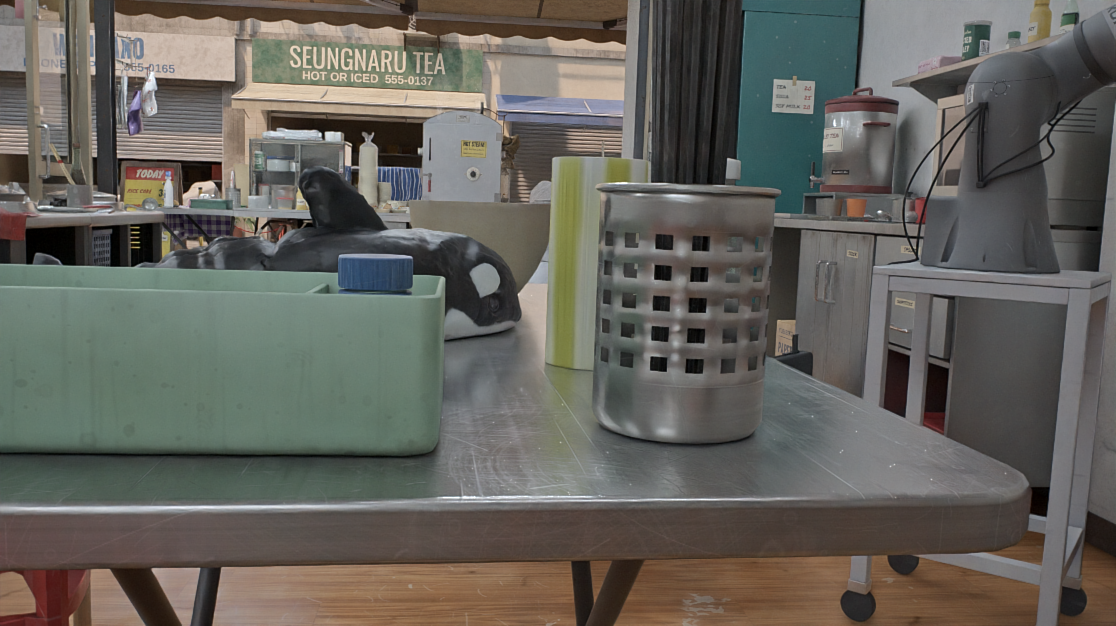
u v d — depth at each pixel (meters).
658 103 0.486
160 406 0.406
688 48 0.469
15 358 0.398
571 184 0.661
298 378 0.411
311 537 0.359
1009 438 2.591
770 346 4.198
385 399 0.416
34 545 0.346
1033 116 1.799
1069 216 2.586
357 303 0.410
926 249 1.960
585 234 0.660
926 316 2.172
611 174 0.654
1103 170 2.581
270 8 7.710
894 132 3.819
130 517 0.349
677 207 0.447
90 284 0.514
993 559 1.806
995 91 1.807
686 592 2.104
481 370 0.654
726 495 0.385
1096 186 2.584
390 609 1.963
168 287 0.519
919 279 1.850
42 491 0.358
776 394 0.604
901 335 2.801
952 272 1.810
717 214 0.447
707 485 0.397
